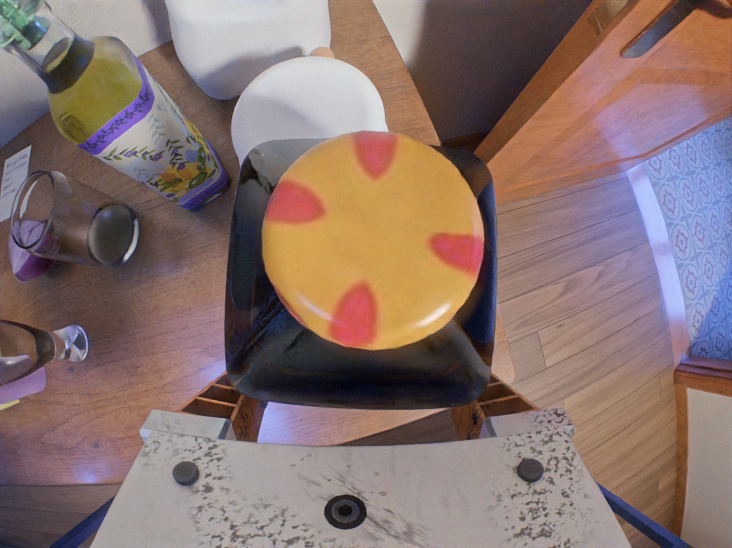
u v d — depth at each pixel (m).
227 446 0.070
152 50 0.343
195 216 0.328
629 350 1.130
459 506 0.057
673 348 1.140
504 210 1.151
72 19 0.237
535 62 0.692
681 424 1.081
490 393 0.118
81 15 0.240
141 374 0.311
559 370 1.112
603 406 1.106
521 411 0.108
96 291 0.316
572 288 1.139
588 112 0.449
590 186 1.178
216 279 0.323
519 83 0.793
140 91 0.153
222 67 0.261
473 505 0.057
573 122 0.488
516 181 0.825
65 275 0.315
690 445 1.020
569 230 1.157
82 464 0.295
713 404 0.893
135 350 0.313
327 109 0.178
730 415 0.792
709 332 1.158
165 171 0.232
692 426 1.016
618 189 1.185
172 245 0.324
